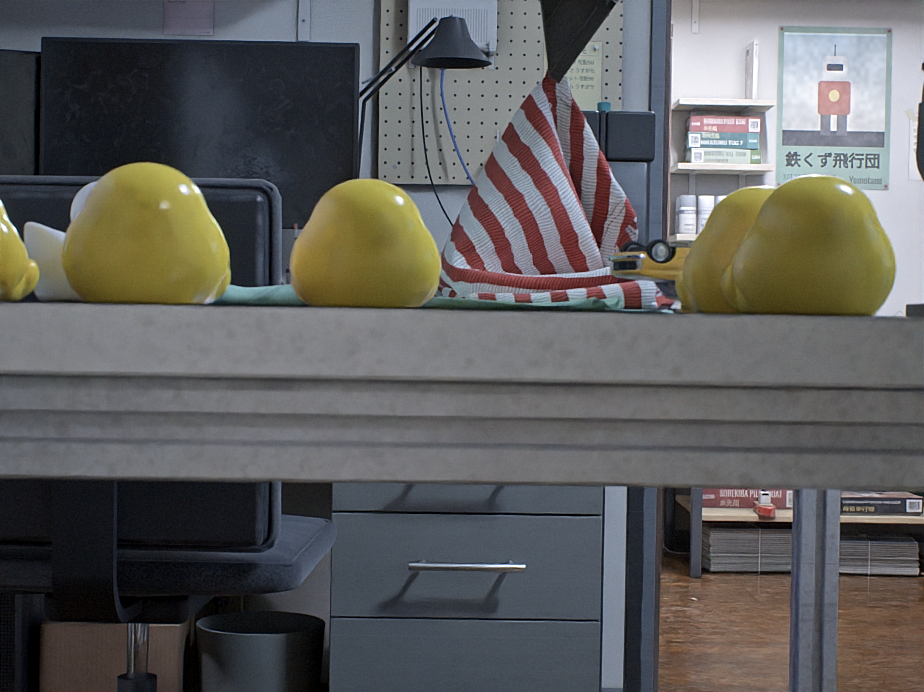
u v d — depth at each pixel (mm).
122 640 2524
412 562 2419
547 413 649
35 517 1910
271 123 2863
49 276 1005
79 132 2858
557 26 1354
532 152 1336
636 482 651
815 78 5355
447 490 2457
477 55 2630
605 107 3003
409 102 3046
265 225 1893
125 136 2859
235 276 1872
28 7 3051
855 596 4518
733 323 641
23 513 1910
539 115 1344
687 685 3397
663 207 3170
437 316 637
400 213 902
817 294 823
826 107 5358
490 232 1318
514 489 2459
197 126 2861
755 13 5350
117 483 1902
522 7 3045
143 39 2858
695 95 5352
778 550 4910
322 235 901
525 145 1340
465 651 2463
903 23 5358
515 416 649
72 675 2522
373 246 897
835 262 821
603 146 2514
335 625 2459
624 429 660
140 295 823
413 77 3045
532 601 2463
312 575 3082
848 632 3999
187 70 2859
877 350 643
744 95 5355
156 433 654
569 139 1368
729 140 5217
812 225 819
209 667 2547
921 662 3664
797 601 1732
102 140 2859
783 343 641
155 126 2860
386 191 905
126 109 2859
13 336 633
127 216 817
